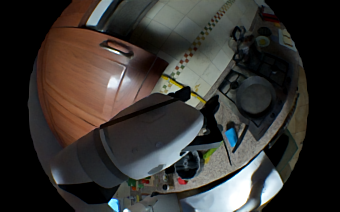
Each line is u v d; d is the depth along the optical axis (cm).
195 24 39.2
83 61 17.3
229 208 16.4
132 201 99.0
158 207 83.3
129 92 27.1
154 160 6.0
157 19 35.6
